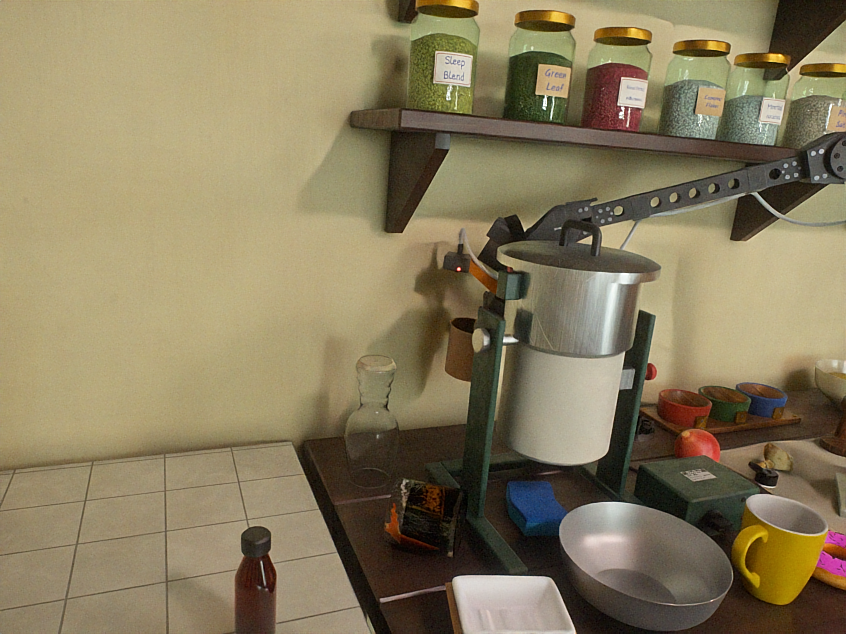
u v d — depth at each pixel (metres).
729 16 1.192
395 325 1.109
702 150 0.967
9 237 0.857
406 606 0.710
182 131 0.900
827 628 0.729
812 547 0.724
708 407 1.228
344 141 0.989
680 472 0.909
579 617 0.715
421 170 0.899
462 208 1.095
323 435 1.115
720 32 1.194
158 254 0.933
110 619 0.658
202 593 0.705
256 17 0.896
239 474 0.954
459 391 1.197
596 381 0.793
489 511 0.910
